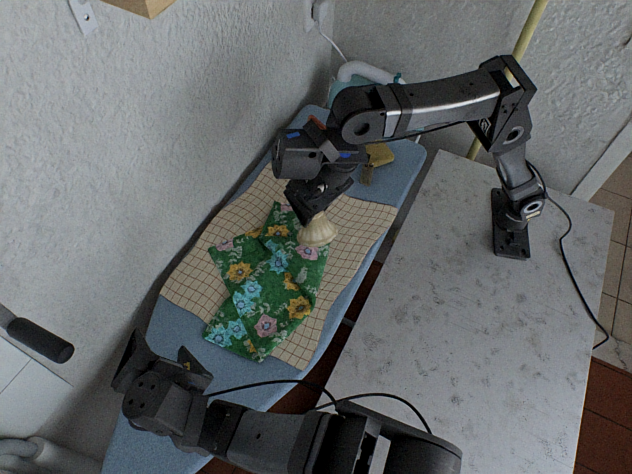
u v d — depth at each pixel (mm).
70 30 526
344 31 1217
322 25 1157
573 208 1078
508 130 702
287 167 666
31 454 726
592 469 1575
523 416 816
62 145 580
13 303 613
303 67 1155
